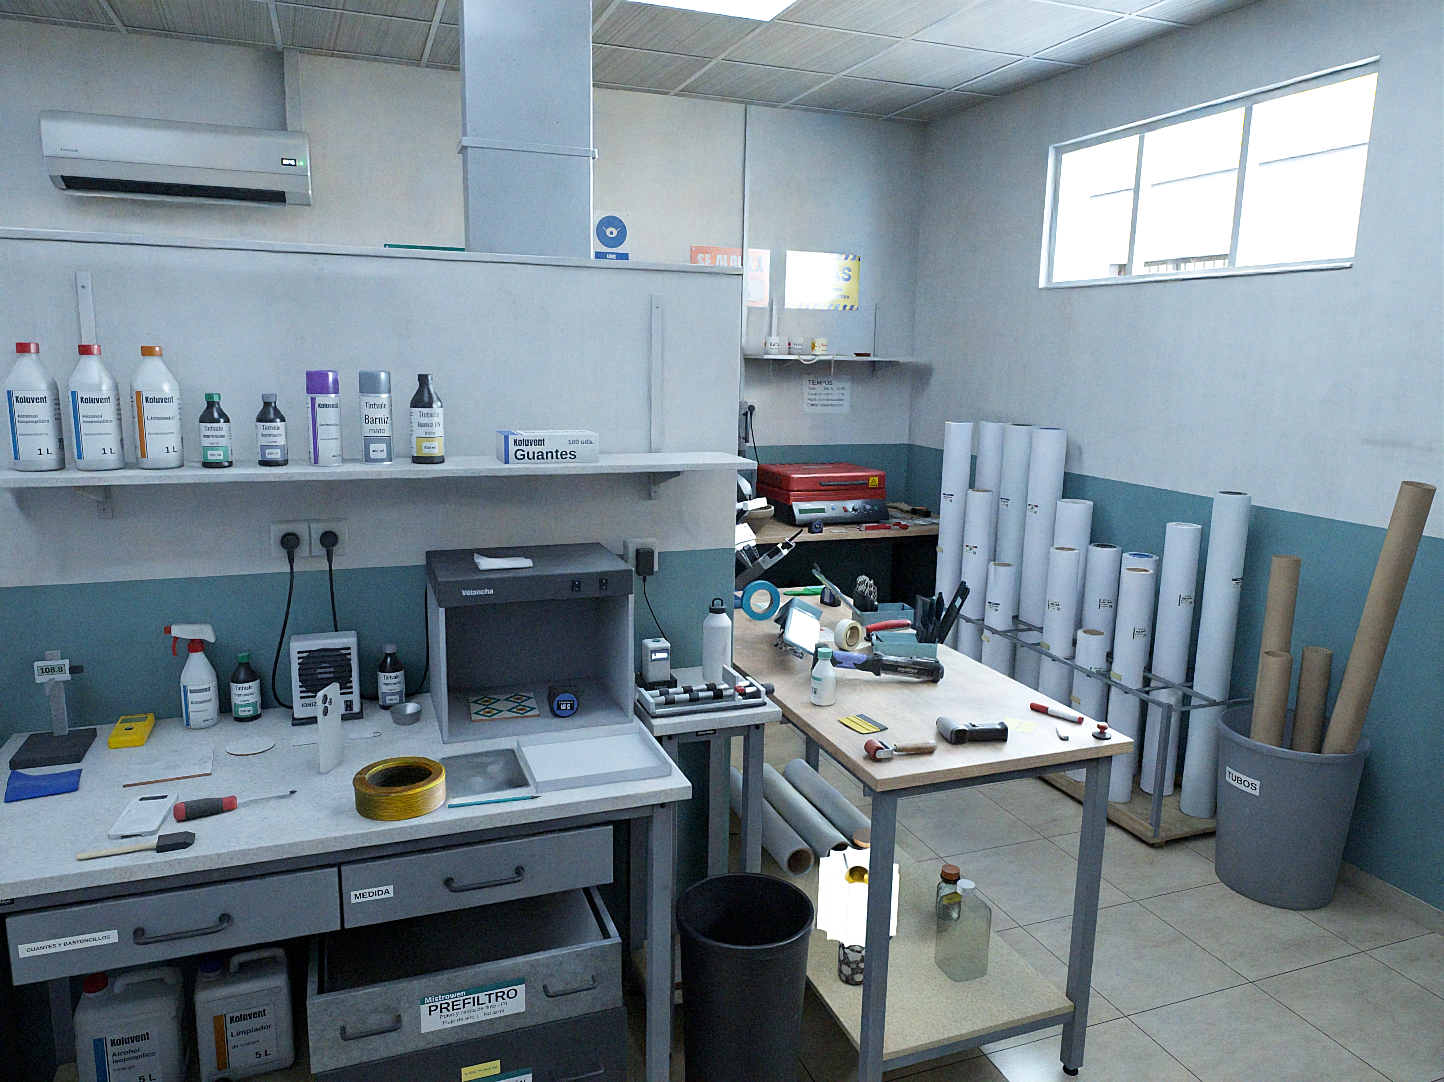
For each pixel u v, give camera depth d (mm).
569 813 1877
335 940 2262
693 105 5103
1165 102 3974
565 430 2363
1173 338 3990
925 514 5450
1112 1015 2687
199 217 4417
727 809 2808
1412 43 3061
